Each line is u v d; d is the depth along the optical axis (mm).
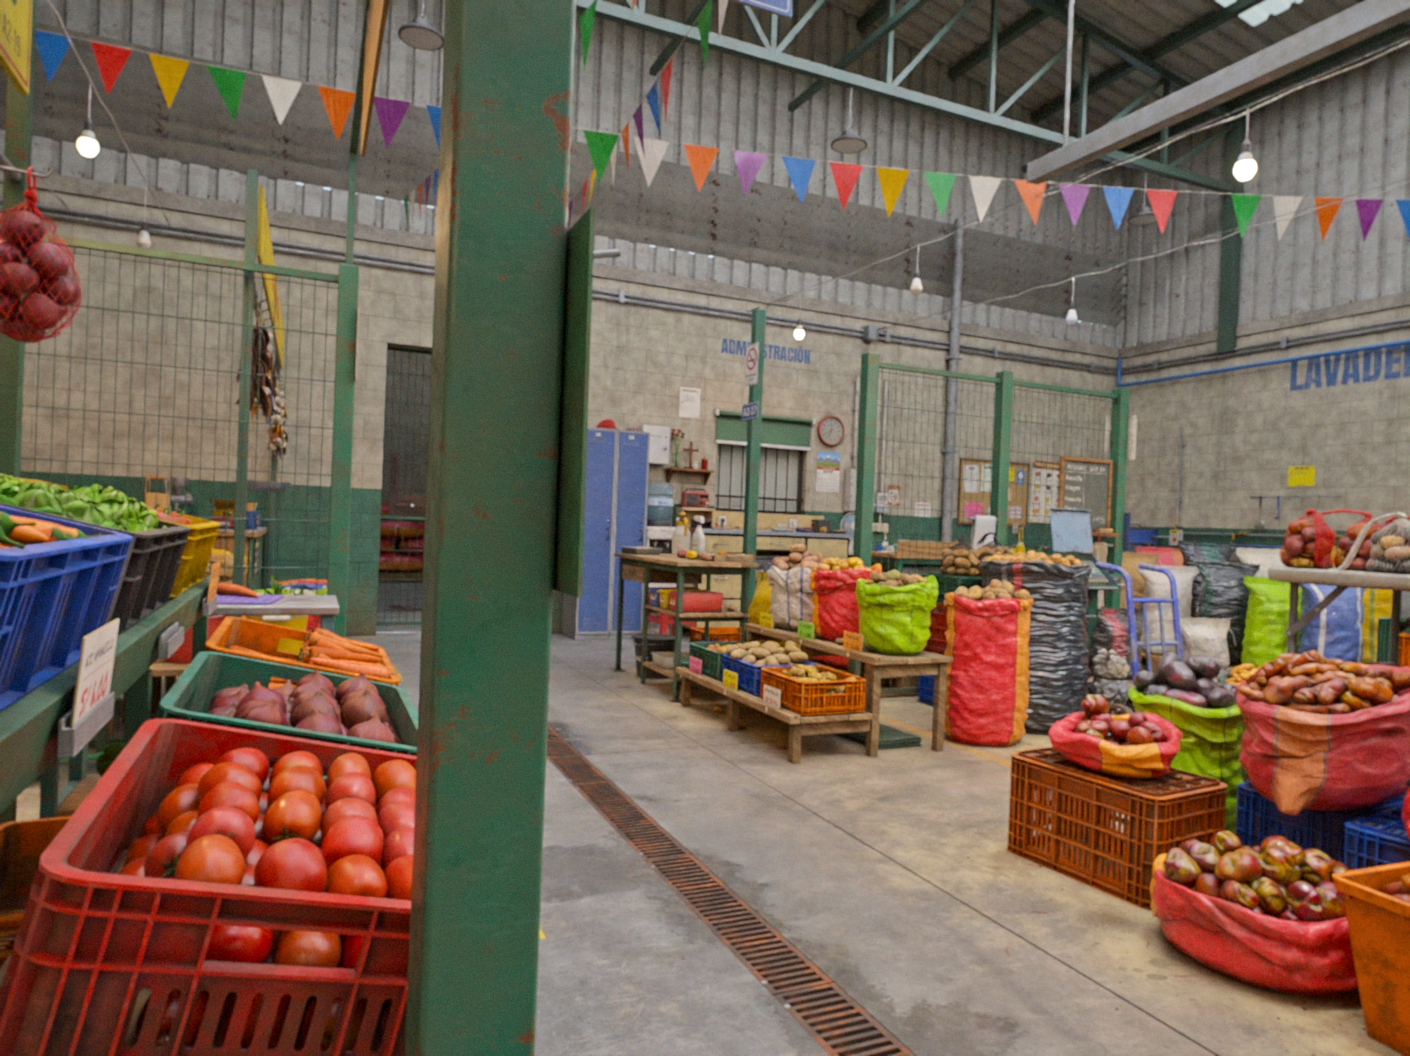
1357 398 8131
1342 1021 1893
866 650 4240
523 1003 611
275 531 6901
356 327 3778
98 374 6407
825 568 4535
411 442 14156
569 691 5199
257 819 888
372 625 7206
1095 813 2575
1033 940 2216
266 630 2127
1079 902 2460
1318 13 7827
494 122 590
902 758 3958
